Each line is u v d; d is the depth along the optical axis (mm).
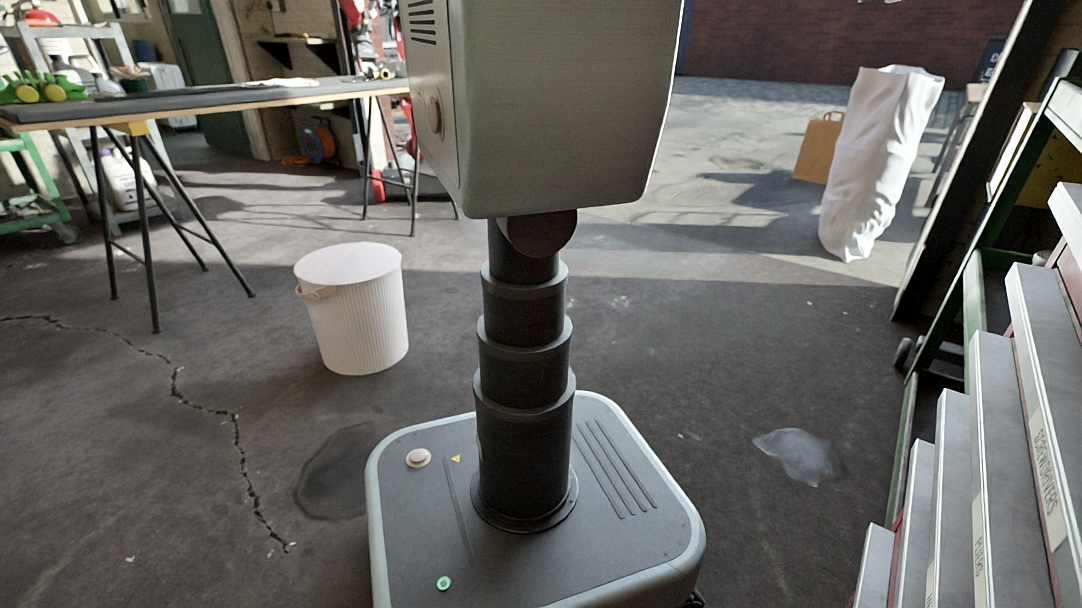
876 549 628
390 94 2503
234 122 3994
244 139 4019
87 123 1478
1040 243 1660
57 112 1429
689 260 2374
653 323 1867
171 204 2736
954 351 1517
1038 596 271
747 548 1065
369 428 1371
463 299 2020
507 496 805
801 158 3614
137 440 1328
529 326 660
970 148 1604
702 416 1423
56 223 2393
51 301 1981
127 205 2608
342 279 1420
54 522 1112
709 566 1029
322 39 3216
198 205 3032
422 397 1487
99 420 1394
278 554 1046
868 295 2075
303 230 2682
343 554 1046
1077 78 946
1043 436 280
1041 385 309
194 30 3807
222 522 1112
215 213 2908
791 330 1831
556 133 409
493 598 727
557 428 749
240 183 3455
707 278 2205
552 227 586
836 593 983
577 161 442
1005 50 1605
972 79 4783
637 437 1014
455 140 432
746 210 3027
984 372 445
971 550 377
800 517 1133
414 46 565
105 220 1888
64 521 1114
